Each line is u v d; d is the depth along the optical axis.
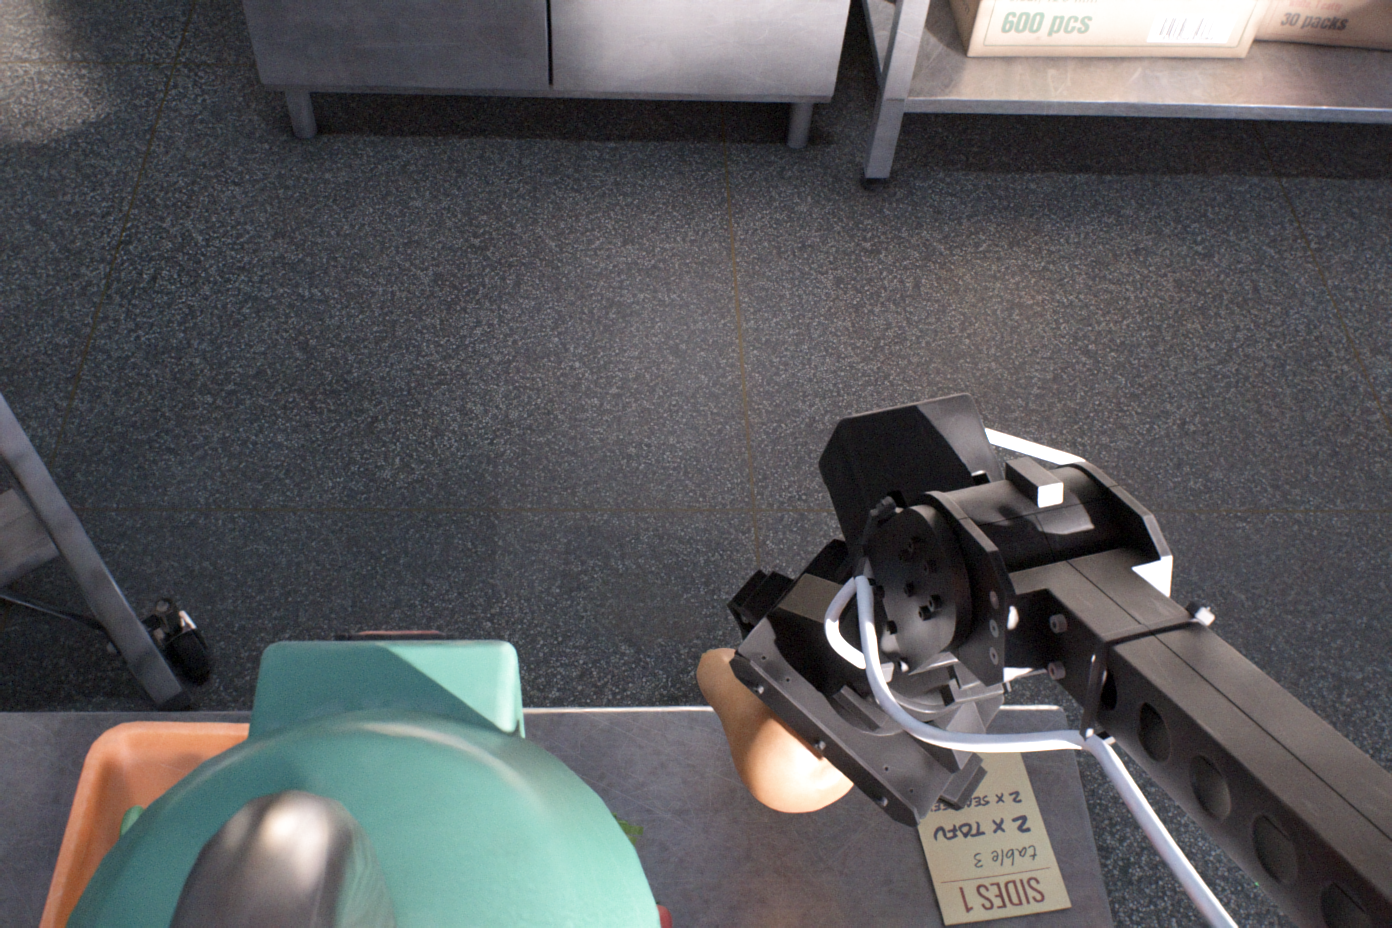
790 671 0.618
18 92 2.179
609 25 1.960
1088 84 2.044
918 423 0.557
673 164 2.158
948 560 0.456
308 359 1.871
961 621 0.460
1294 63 2.106
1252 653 1.666
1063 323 1.990
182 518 1.702
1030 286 2.033
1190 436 1.872
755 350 1.926
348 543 1.693
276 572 1.662
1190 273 2.068
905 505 0.542
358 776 0.179
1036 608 0.439
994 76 2.044
